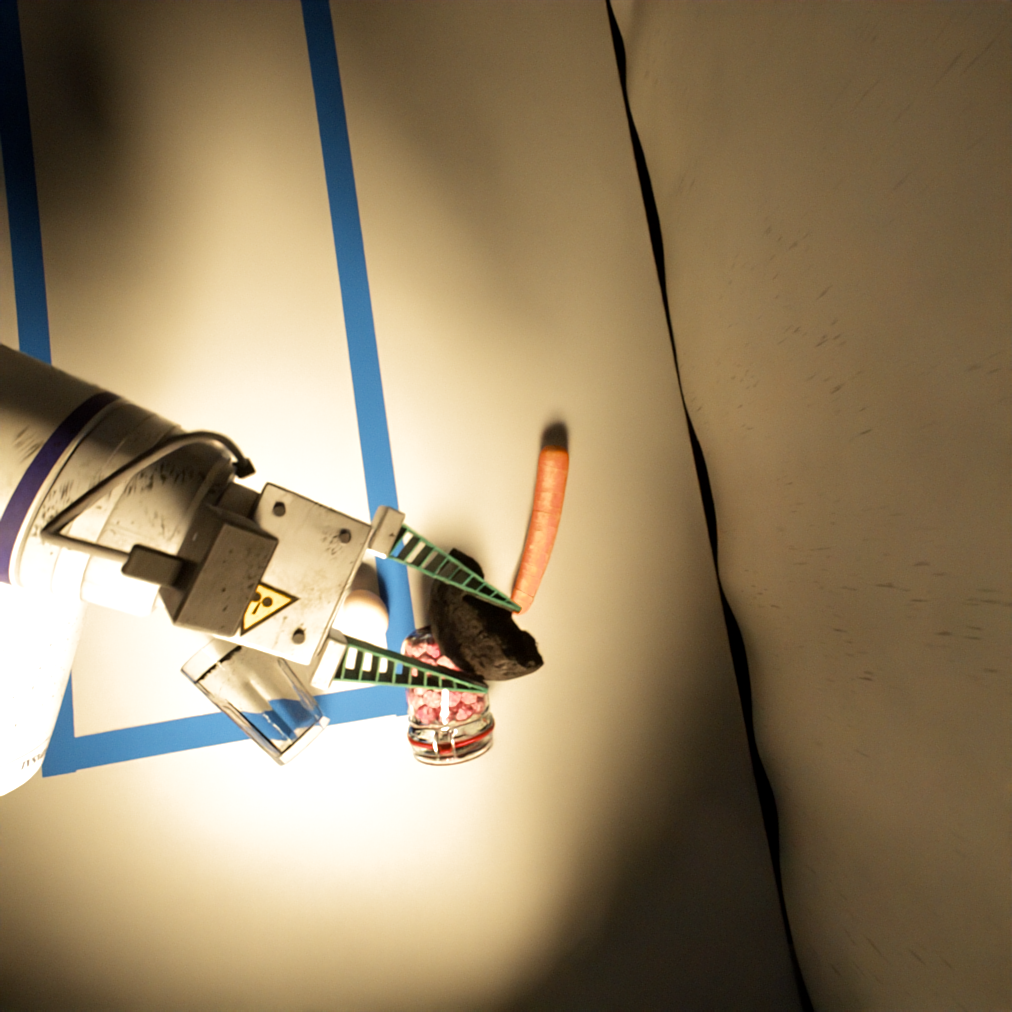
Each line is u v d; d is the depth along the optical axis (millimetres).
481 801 602
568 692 614
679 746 609
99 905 590
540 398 649
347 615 584
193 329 657
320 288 663
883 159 300
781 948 587
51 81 688
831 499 404
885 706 385
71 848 596
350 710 611
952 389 287
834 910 495
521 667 344
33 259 665
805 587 447
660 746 609
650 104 632
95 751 606
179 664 616
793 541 459
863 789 417
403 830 598
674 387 651
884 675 381
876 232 314
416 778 604
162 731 608
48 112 684
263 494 278
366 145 682
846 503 385
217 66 692
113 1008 580
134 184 675
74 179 676
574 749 608
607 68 694
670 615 623
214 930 588
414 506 635
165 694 613
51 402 238
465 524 634
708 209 518
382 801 602
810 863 535
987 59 240
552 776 605
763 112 406
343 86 690
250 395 649
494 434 645
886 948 428
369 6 701
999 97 238
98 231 669
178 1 700
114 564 244
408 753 607
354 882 593
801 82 358
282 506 281
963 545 287
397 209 673
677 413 648
